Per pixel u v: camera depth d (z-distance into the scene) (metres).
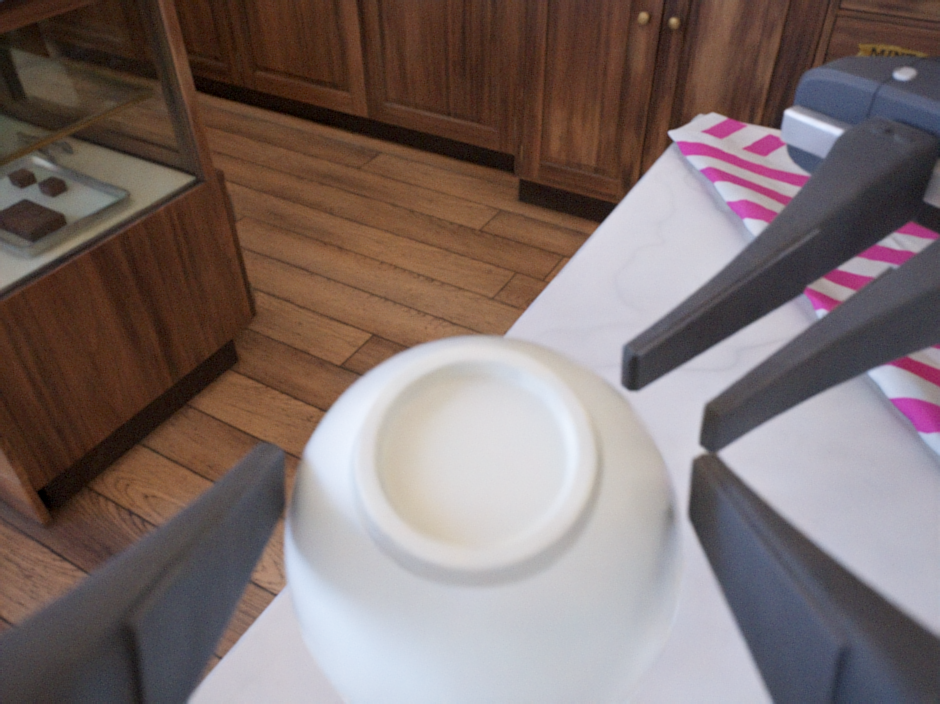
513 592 0.109
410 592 0.111
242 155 2.639
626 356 0.164
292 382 1.783
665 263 0.494
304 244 2.218
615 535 0.115
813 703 0.082
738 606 0.107
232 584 0.108
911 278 0.165
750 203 0.520
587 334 0.442
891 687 0.070
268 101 2.898
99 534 1.472
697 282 0.479
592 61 1.979
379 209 2.359
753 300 0.180
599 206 2.249
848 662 0.077
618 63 1.947
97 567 1.417
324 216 2.333
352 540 0.116
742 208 0.518
